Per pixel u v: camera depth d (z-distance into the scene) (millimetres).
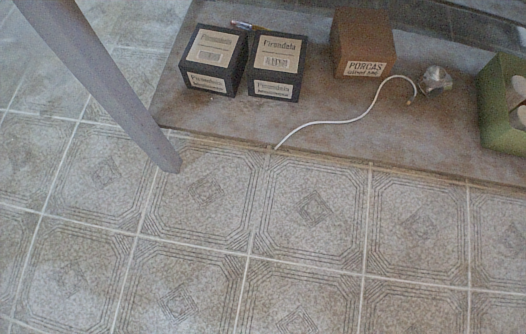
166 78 752
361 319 775
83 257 803
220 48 677
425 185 910
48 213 840
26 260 791
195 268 806
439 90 735
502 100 649
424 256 836
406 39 825
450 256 837
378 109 740
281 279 804
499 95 663
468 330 768
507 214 886
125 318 754
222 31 695
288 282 802
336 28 733
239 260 818
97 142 923
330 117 728
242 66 736
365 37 704
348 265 822
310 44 804
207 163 911
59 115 953
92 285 778
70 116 953
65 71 1016
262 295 789
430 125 730
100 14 1114
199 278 798
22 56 1040
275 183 896
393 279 813
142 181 885
